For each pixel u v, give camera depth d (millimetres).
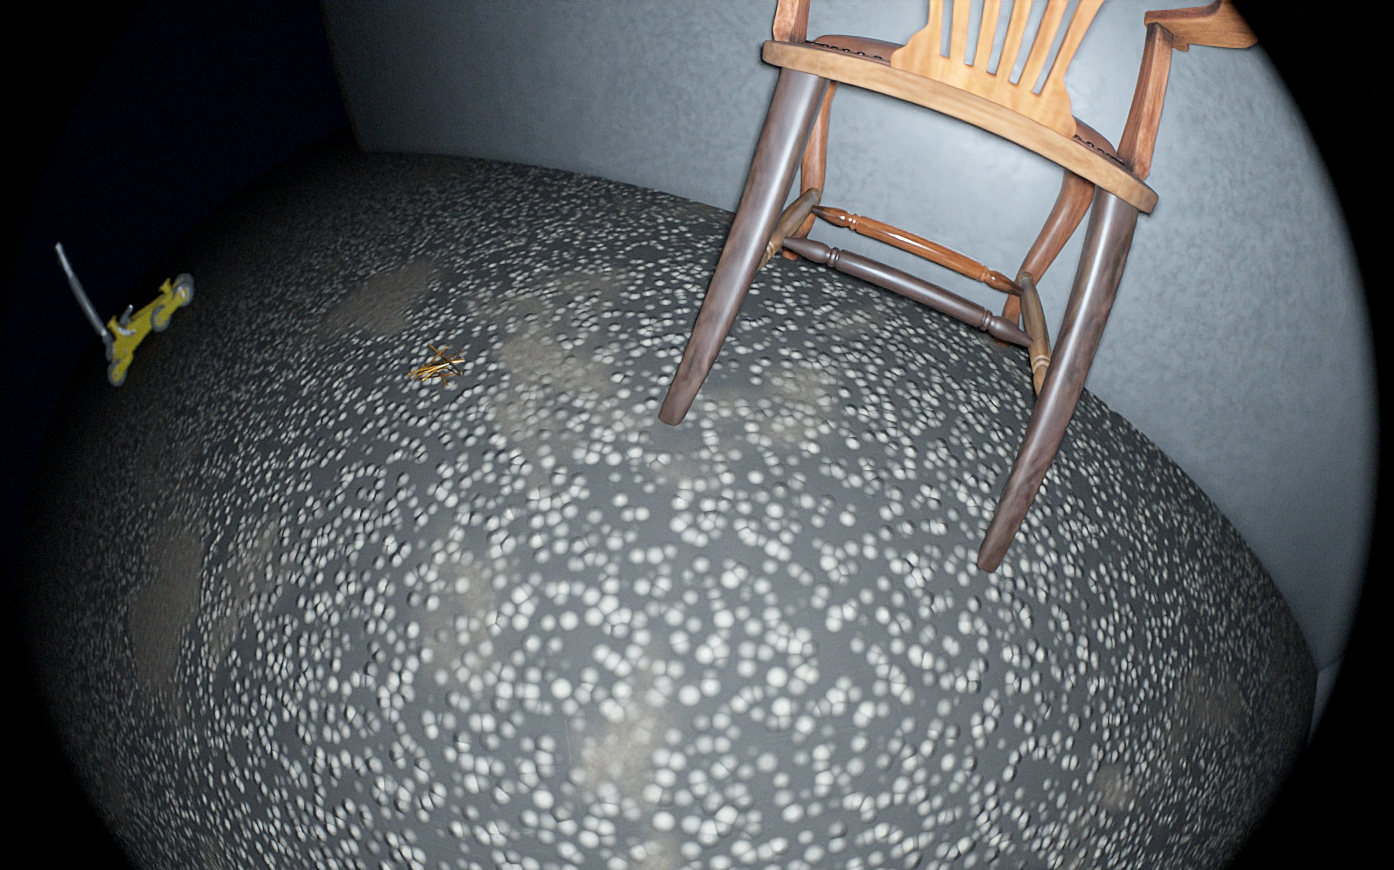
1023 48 319
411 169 1448
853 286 764
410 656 379
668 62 728
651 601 430
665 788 315
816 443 547
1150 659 305
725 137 808
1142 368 492
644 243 854
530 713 356
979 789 277
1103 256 252
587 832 284
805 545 464
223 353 746
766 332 676
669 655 396
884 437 551
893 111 557
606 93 880
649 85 802
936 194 618
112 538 373
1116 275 252
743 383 610
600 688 375
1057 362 330
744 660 391
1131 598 369
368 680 355
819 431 558
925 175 607
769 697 368
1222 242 229
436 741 326
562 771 322
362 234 1045
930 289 470
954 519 474
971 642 381
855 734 338
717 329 491
